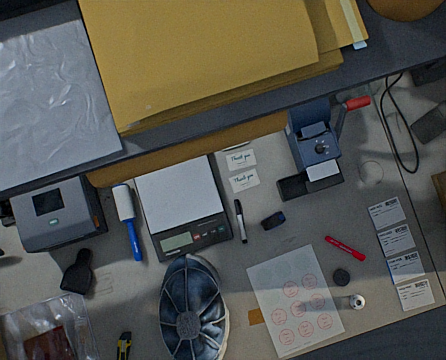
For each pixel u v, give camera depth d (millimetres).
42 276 1415
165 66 644
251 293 1415
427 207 1450
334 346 2274
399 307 1415
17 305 1405
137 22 651
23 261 1419
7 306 1404
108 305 1407
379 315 1412
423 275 1426
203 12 654
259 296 1414
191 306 1229
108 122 708
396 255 1432
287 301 1413
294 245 1433
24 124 707
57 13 727
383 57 732
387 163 1464
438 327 2289
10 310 1403
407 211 1448
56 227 1268
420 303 1417
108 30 657
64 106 710
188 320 1191
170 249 1403
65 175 707
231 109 721
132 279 1417
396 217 1445
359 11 740
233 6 655
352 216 1445
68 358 1385
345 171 1460
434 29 738
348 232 1439
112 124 708
